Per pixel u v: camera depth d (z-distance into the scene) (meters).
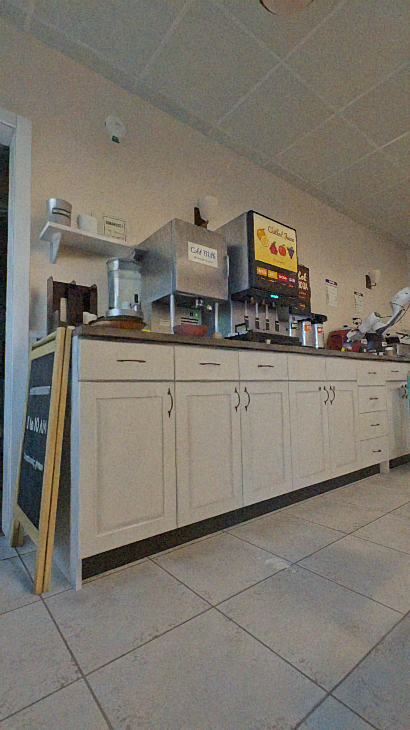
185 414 1.468
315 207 3.451
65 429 1.305
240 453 1.652
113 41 1.872
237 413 1.659
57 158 1.870
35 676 0.812
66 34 1.827
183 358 1.483
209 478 1.524
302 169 3.004
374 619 0.982
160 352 1.413
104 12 1.729
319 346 2.910
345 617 0.993
